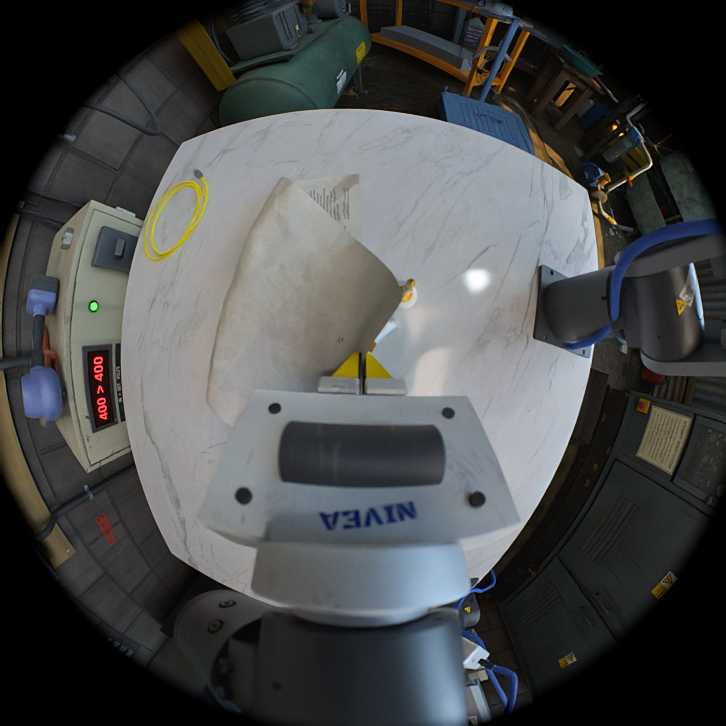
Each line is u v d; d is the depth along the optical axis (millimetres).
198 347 197
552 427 186
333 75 372
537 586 669
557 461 190
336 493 62
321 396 100
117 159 195
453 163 162
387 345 187
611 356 880
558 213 159
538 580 698
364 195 173
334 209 175
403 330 185
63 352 127
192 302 192
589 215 153
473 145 156
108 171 191
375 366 134
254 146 168
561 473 980
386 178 169
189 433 210
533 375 182
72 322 139
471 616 152
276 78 268
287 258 165
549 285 166
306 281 176
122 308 247
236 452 70
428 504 59
